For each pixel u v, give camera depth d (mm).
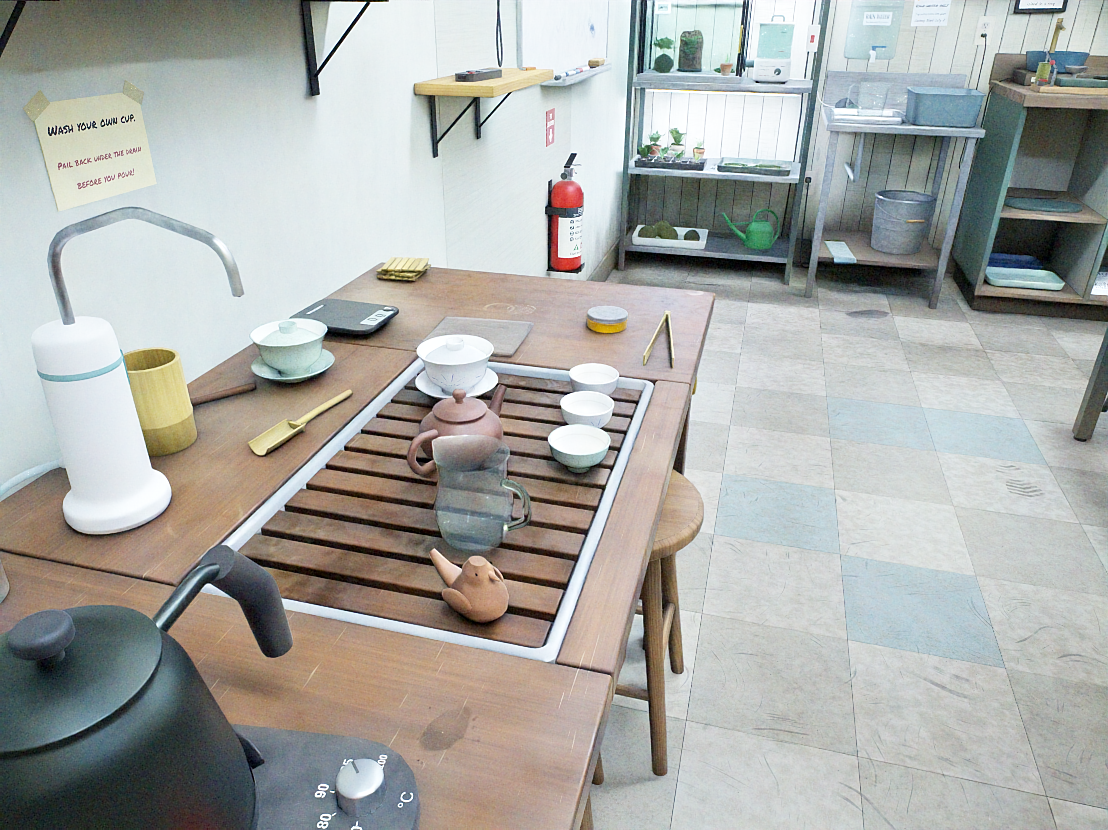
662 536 1228
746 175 3663
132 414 726
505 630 640
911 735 1478
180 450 871
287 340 1001
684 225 4272
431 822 480
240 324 1167
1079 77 3303
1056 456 2400
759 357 3050
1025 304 3480
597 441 873
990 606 1798
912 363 3011
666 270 4027
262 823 456
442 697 567
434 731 540
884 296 3700
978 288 3440
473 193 2023
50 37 808
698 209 4218
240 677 582
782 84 3543
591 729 543
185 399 865
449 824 479
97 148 879
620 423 956
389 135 1544
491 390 1033
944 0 3547
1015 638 1708
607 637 622
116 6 882
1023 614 1775
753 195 4117
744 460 2361
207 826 403
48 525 746
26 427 838
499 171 2196
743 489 2221
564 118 2795
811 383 2845
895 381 2867
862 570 1908
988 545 2001
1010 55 3551
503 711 556
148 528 743
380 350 1125
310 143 1284
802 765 1418
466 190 1974
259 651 605
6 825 346
